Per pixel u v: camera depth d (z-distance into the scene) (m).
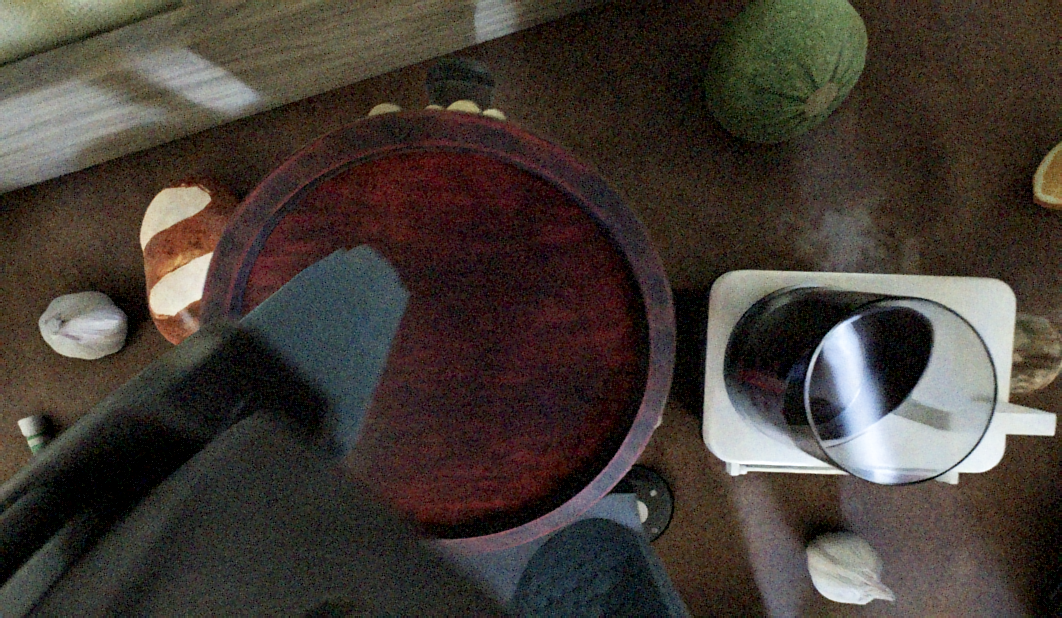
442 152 0.114
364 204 0.116
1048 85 0.331
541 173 0.113
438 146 0.110
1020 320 0.288
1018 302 0.338
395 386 0.130
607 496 0.158
